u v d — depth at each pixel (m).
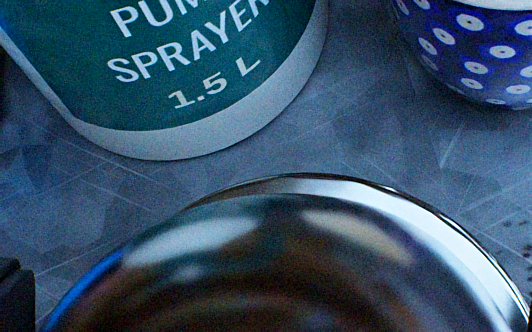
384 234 0.135
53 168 0.383
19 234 0.374
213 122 0.348
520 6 0.262
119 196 0.372
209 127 0.351
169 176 0.371
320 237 0.126
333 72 0.375
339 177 0.165
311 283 0.117
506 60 0.294
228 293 0.116
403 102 0.364
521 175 0.343
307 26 0.352
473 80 0.314
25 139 0.391
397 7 0.310
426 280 0.128
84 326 0.121
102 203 0.372
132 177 0.374
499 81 0.309
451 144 0.353
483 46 0.290
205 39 0.305
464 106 0.358
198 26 0.298
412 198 0.163
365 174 0.355
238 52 0.321
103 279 0.126
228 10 0.301
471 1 0.266
